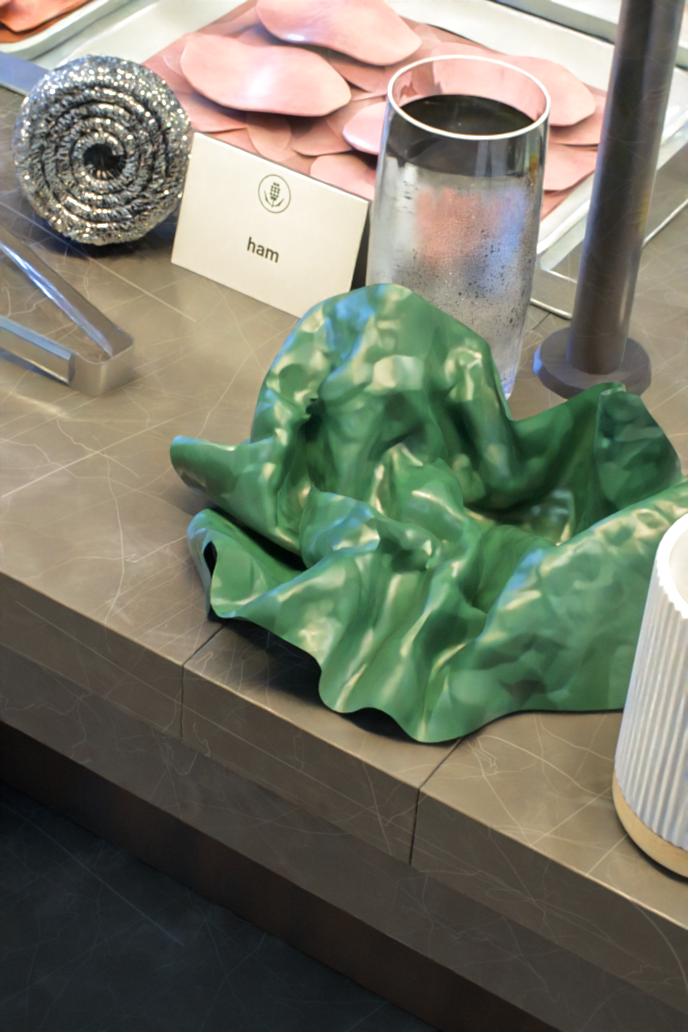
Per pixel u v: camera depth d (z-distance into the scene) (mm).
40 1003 1171
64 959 1195
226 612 752
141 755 855
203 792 844
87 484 847
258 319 938
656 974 718
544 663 755
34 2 1194
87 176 946
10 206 993
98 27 1198
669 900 706
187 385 899
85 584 803
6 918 1213
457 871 749
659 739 685
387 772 742
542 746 755
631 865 717
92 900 1227
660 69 821
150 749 849
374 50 1156
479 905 785
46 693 869
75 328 924
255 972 1196
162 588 804
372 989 1192
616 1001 770
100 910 1222
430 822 743
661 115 837
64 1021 1164
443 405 832
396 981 1175
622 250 873
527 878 729
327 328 820
